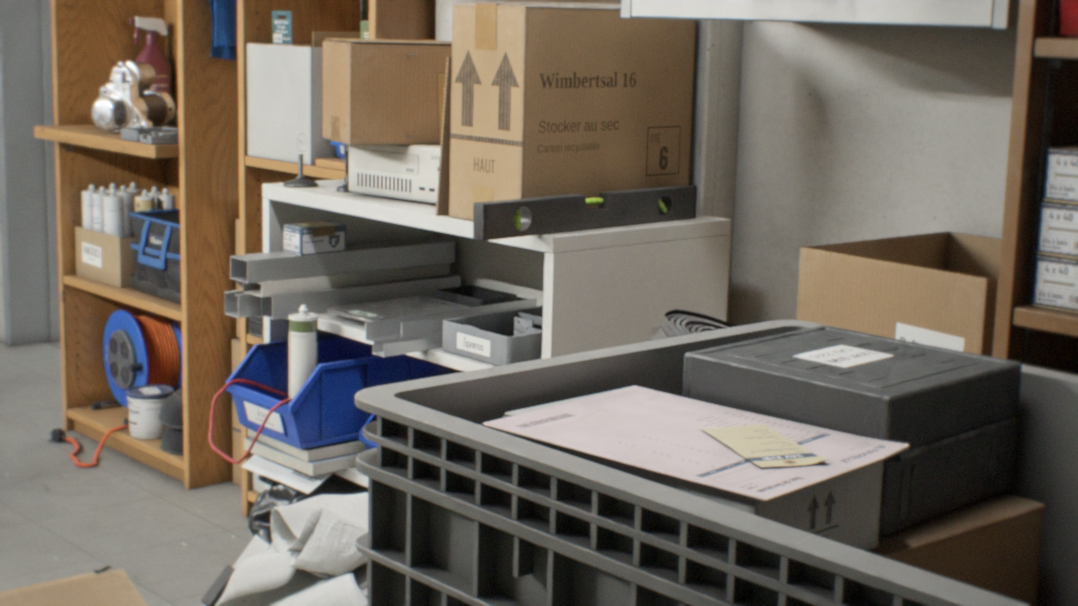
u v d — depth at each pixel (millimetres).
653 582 1094
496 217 2210
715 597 1056
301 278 2784
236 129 3632
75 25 4009
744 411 1443
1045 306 1784
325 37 3193
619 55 2406
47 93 5105
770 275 2572
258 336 3380
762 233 2576
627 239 2360
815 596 992
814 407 1398
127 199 4044
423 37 3043
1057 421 1488
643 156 2474
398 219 2533
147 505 3570
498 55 2318
